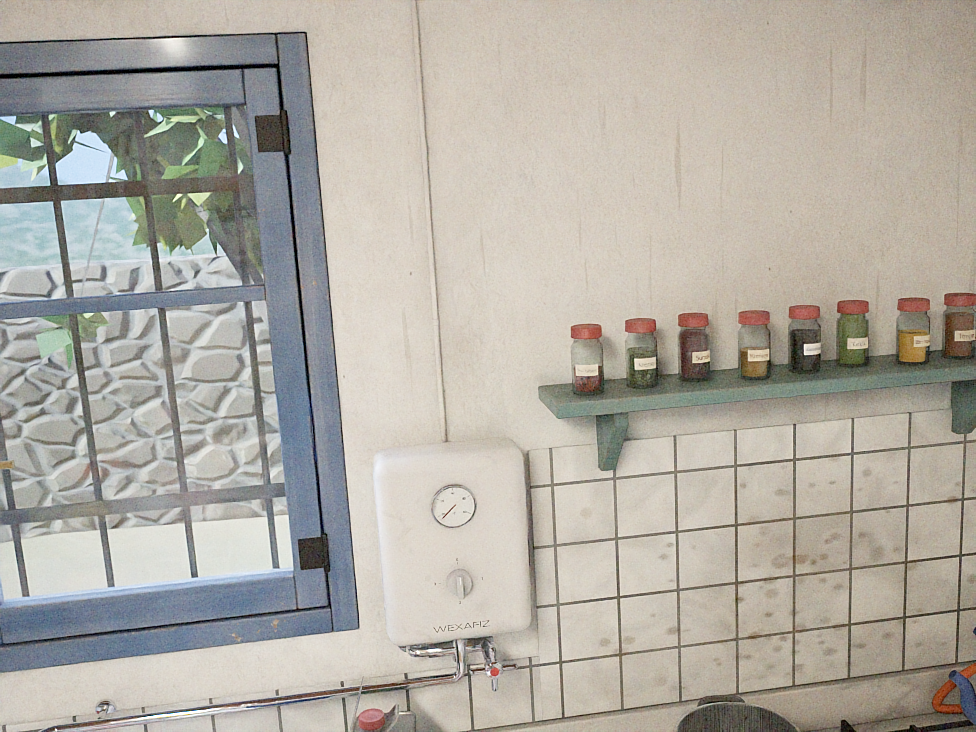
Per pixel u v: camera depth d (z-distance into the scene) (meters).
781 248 1.478
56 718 1.432
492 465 1.368
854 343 1.440
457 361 1.433
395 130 1.359
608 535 1.511
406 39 1.338
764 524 1.550
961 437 1.576
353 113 1.346
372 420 1.430
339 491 1.450
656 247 1.447
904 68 1.455
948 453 1.578
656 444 1.496
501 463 1.370
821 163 1.463
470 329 1.427
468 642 1.459
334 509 1.454
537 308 1.436
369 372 1.416
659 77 1.402
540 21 1.362
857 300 1.466
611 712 1.569
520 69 1.370
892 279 1.514
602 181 1.417
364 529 1.458
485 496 1.374
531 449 1.475
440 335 1.422
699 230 1.453
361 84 1.340
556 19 1.365
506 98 1.374
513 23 1.357
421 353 1.422
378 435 1.435
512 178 1.396
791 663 1.604
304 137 1.350
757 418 1.522
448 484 1.362
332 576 1.473
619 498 1.503
